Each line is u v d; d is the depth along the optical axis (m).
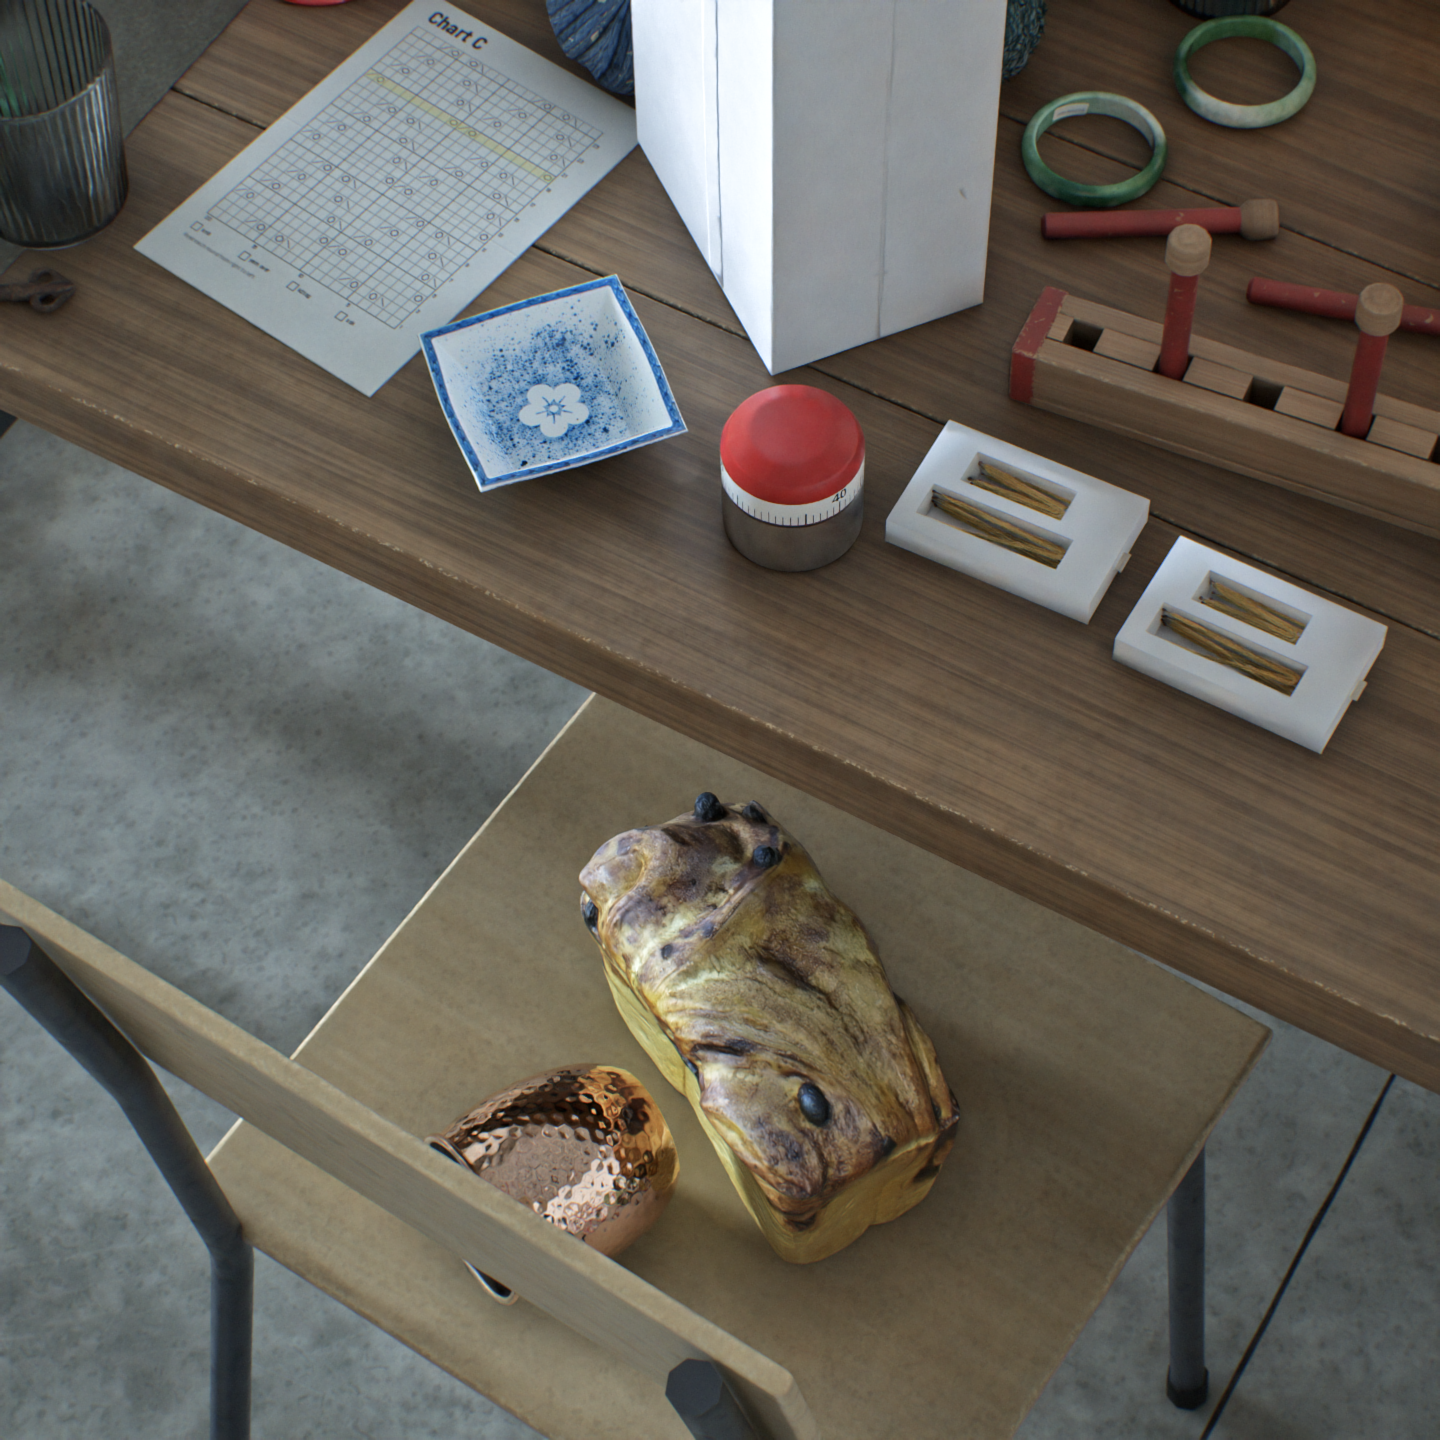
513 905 1.730
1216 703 1.439
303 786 2.312
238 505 1.542
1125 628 1.446
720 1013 1.535
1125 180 1.592
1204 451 1.507
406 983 1.706
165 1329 2.092
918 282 1.536
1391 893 1.388
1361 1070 2.175
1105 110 1.629
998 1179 1.639
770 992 1.535
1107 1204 1.631
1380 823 1.407
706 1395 1.197
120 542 2.431
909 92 1.432
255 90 1.653
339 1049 1.686
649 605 1.476
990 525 1.495
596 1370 1.589
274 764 2.322
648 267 1.584
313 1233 1.630
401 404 1.542
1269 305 1.559
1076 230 1.580
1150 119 1.613
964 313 1.565
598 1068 1.590
